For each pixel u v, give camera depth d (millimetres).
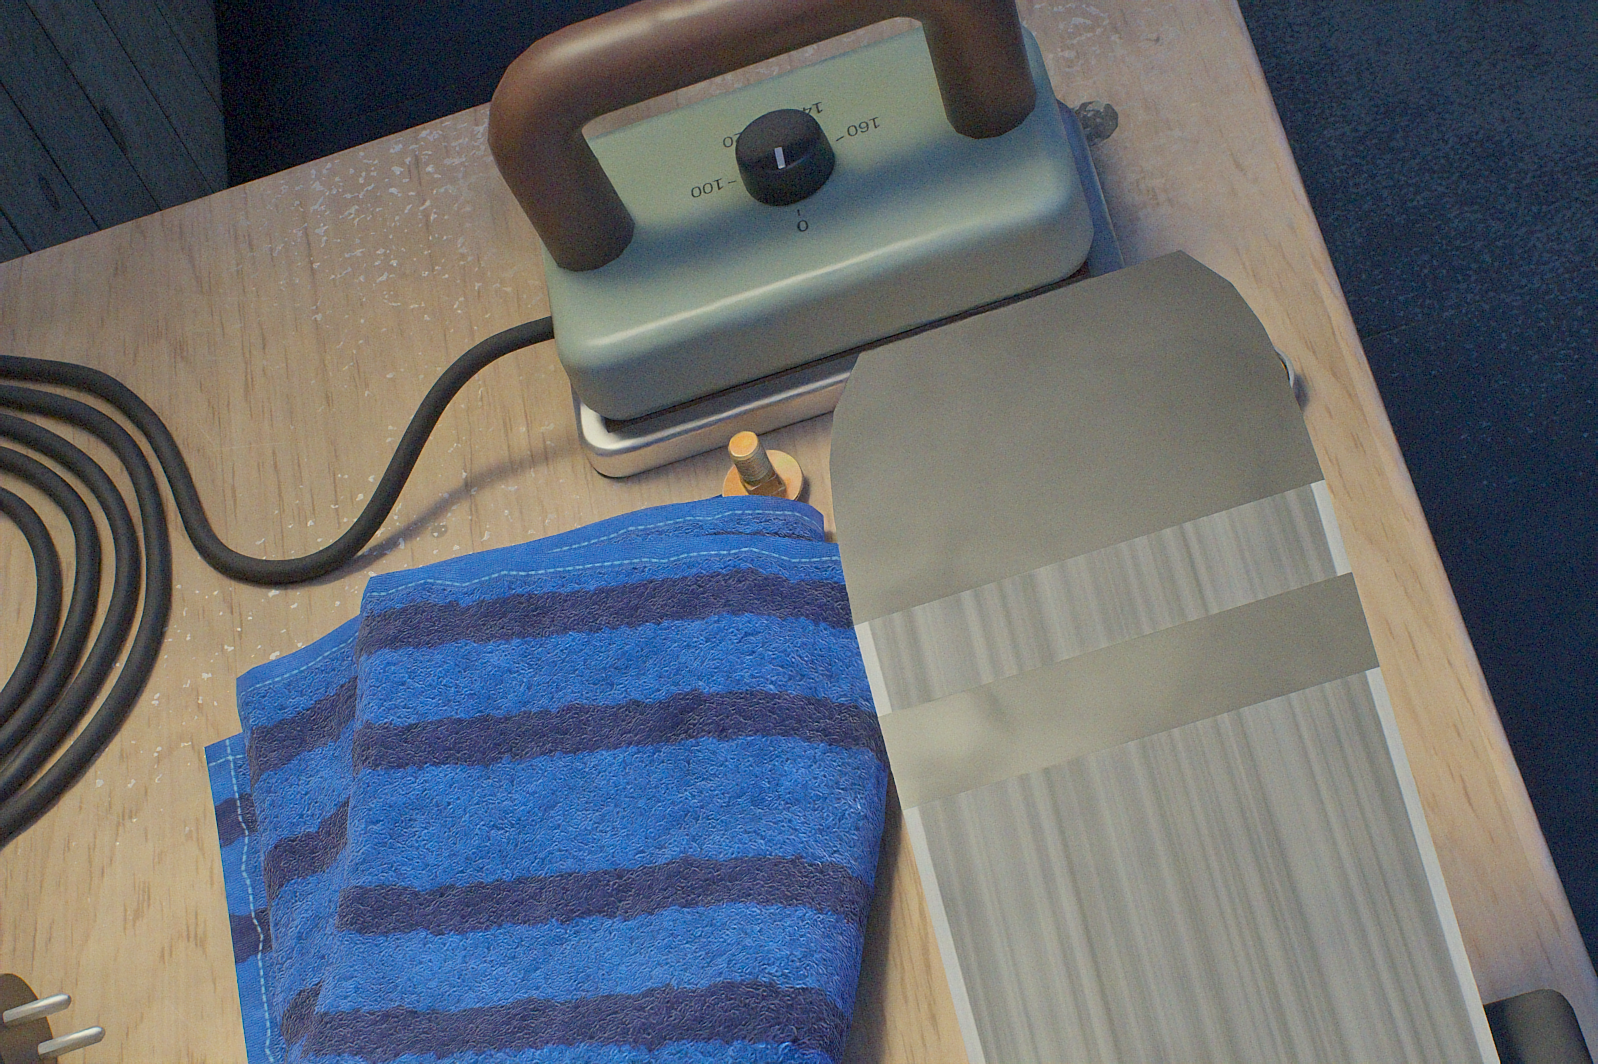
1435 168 2203
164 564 1048
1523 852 859
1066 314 793
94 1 2258
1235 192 1019
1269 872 676
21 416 1113
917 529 759
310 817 958
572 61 952
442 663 954
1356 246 2183
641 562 956
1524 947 844
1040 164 979
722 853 889
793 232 992
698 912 878
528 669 945
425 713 945
